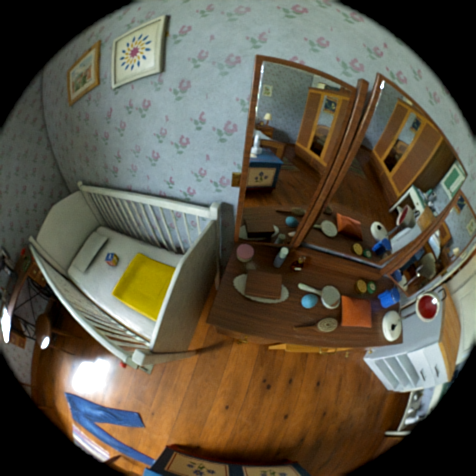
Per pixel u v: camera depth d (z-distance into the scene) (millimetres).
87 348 788
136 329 682
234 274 679
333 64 178
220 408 724
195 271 597
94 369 683
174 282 432
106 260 824
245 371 946
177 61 256
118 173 703
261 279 612
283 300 615
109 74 246
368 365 863
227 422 638
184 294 530
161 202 709
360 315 519
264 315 574
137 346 507
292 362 992
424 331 423
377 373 750
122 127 476
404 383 400
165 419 578
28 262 457
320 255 691
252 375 926
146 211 900
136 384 735
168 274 881
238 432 572
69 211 765
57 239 687
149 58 226
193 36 175
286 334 526
